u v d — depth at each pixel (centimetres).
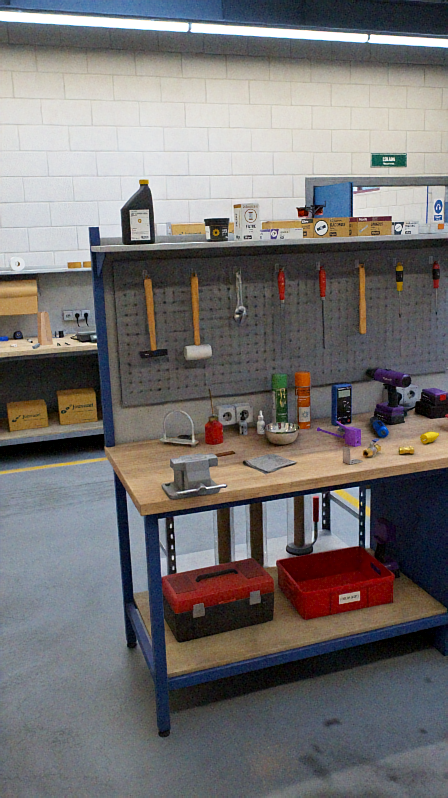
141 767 226.6
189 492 210.9
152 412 280.7
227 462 251.6
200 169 610.2
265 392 295.1
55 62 555.6
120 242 260.3
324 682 266.1
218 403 289.2
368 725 242.2
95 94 570.1
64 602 331.7
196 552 352.2
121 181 590.7
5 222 567.7
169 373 277.4
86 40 559.7
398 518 300.0
